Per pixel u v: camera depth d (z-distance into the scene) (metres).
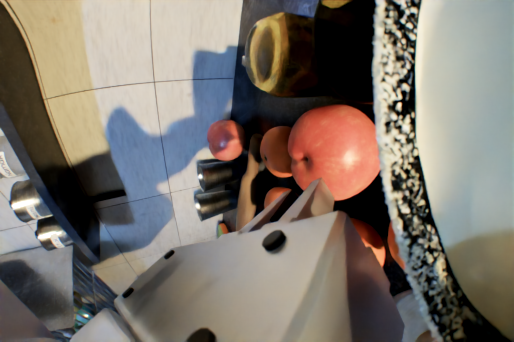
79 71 0.280
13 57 0.183
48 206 0.276
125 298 0.080
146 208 0.550
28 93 0.218
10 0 0.179
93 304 0.517
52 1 0.195
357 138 0.139
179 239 0.715
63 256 0.443
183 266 0.075
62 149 0.343
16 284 0.348
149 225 0.599
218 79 0.412
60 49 0.241
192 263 0.072
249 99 0.381
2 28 0.172
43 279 0.380
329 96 0.216
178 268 0.076
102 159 0.402
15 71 0.186
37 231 0.326
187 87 0.394
